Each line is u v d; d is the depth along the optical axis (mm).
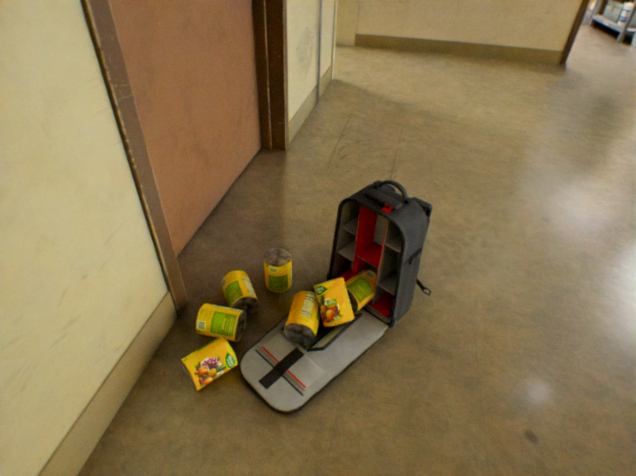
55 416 626
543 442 752
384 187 888
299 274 1117
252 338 940
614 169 1653
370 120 2023
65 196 577
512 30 2974
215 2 1116
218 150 1307
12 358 529
